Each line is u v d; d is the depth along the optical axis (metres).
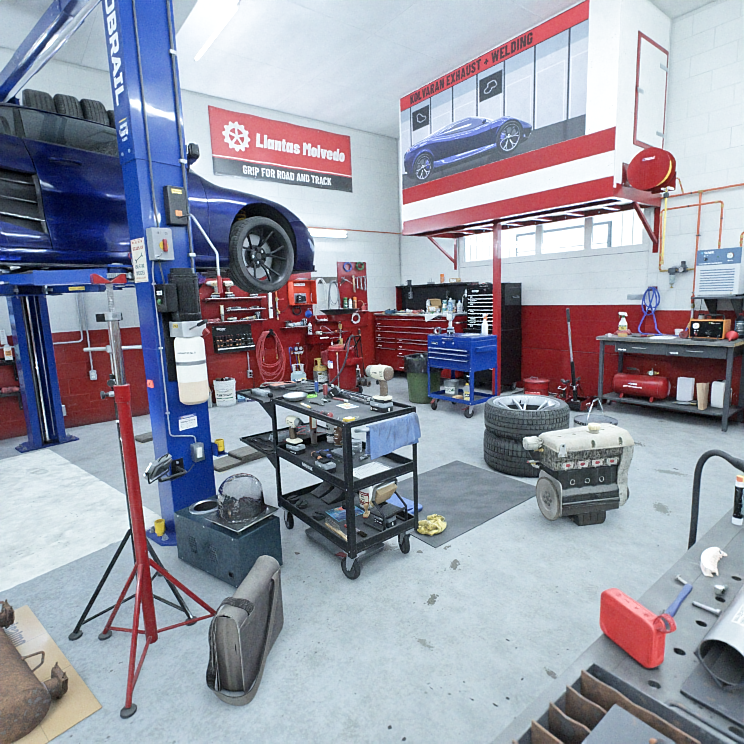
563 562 2.517
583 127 4.658
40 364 5.005
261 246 4.252
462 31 4.994
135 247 2.752
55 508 3.431
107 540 2.936
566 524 2.920
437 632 2.034
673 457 3.976
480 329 6.736
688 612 0.846
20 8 4.332
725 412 4.507
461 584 2.361
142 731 1.617
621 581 2.337
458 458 4.145
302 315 7.500
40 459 4.548
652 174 4.381
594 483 2.874
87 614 2.109
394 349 7.950
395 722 1.615
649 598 0.888
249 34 4.899
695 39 4.781
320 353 7.796
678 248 5.129
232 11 4.365
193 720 1.652
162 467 2.686
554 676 1.781
